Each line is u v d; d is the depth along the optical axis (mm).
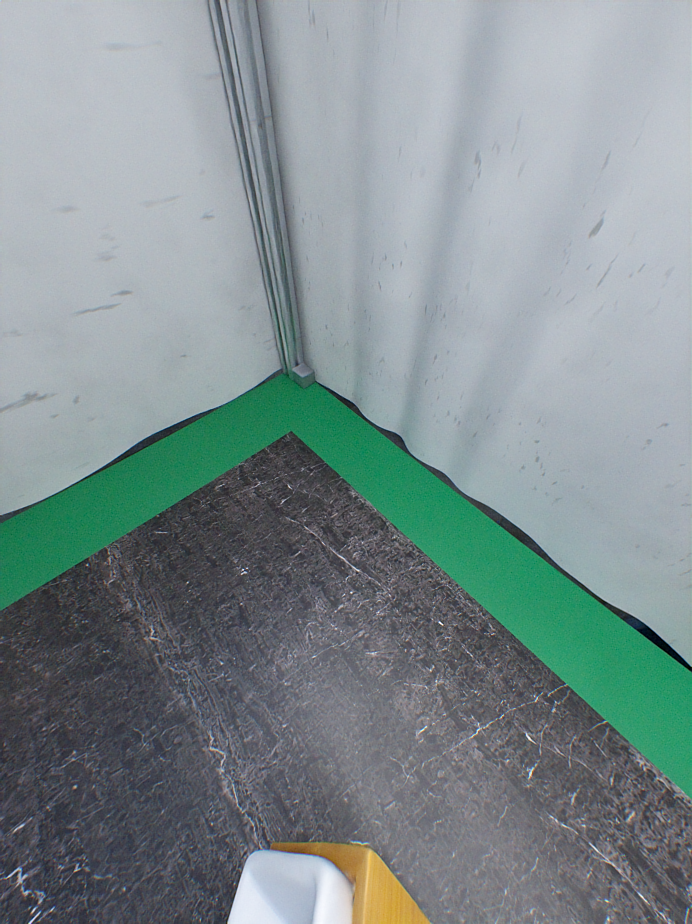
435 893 313
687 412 276
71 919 312
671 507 319
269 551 473
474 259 323
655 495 323
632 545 367
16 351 410
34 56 314
